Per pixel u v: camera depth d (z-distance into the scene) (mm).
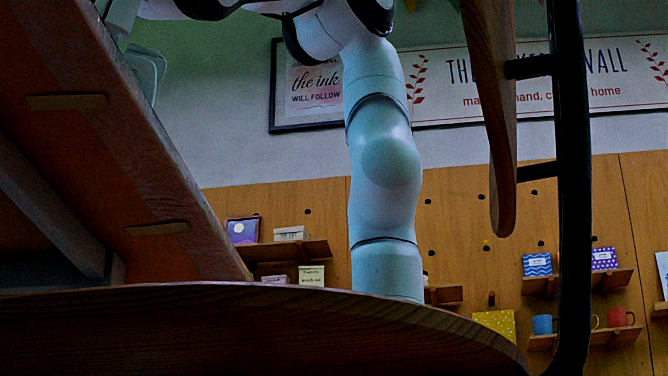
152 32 4449
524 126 3854
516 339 3351
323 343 463
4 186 831
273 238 3719
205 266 1110
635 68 3888
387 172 1271
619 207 3541
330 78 4119
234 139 4052
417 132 3922
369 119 1389
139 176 900
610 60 3928
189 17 1135
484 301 3446
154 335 452
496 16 573
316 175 3896
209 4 1104
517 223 3581
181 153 4062
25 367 508
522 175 724
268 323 436
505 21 617
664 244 3431
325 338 456
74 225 968
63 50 706
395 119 1392
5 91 754
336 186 3790
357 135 1379
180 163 910
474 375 523
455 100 3947
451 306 3458
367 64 1447
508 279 3473
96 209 965
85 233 998
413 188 1297
